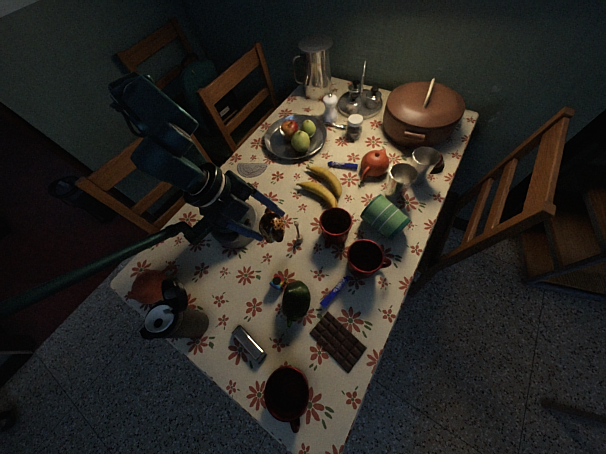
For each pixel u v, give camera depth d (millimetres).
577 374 1063
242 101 1631
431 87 730
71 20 940
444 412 1046
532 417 1009
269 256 686
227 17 1170
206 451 1063
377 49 921
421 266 927
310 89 984
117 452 1093
